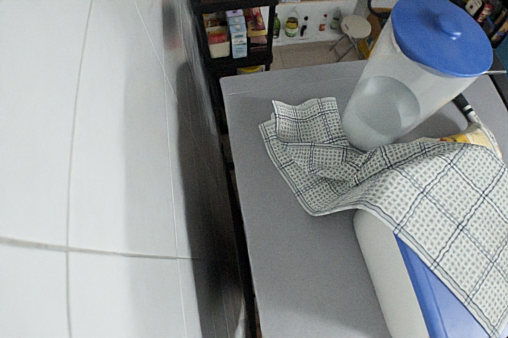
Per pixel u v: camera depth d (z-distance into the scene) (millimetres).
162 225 340
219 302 724
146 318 235
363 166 409
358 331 363
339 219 418
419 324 264
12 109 116
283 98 495
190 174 610
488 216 267
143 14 395
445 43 248
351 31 2369
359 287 384
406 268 262
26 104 127
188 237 480
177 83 632
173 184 433
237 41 1503
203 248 621
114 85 253
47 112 145
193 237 525
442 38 250
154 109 391
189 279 432
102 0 240
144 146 320
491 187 277
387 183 279
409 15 262
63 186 152
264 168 448
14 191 112
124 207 236
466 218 267
